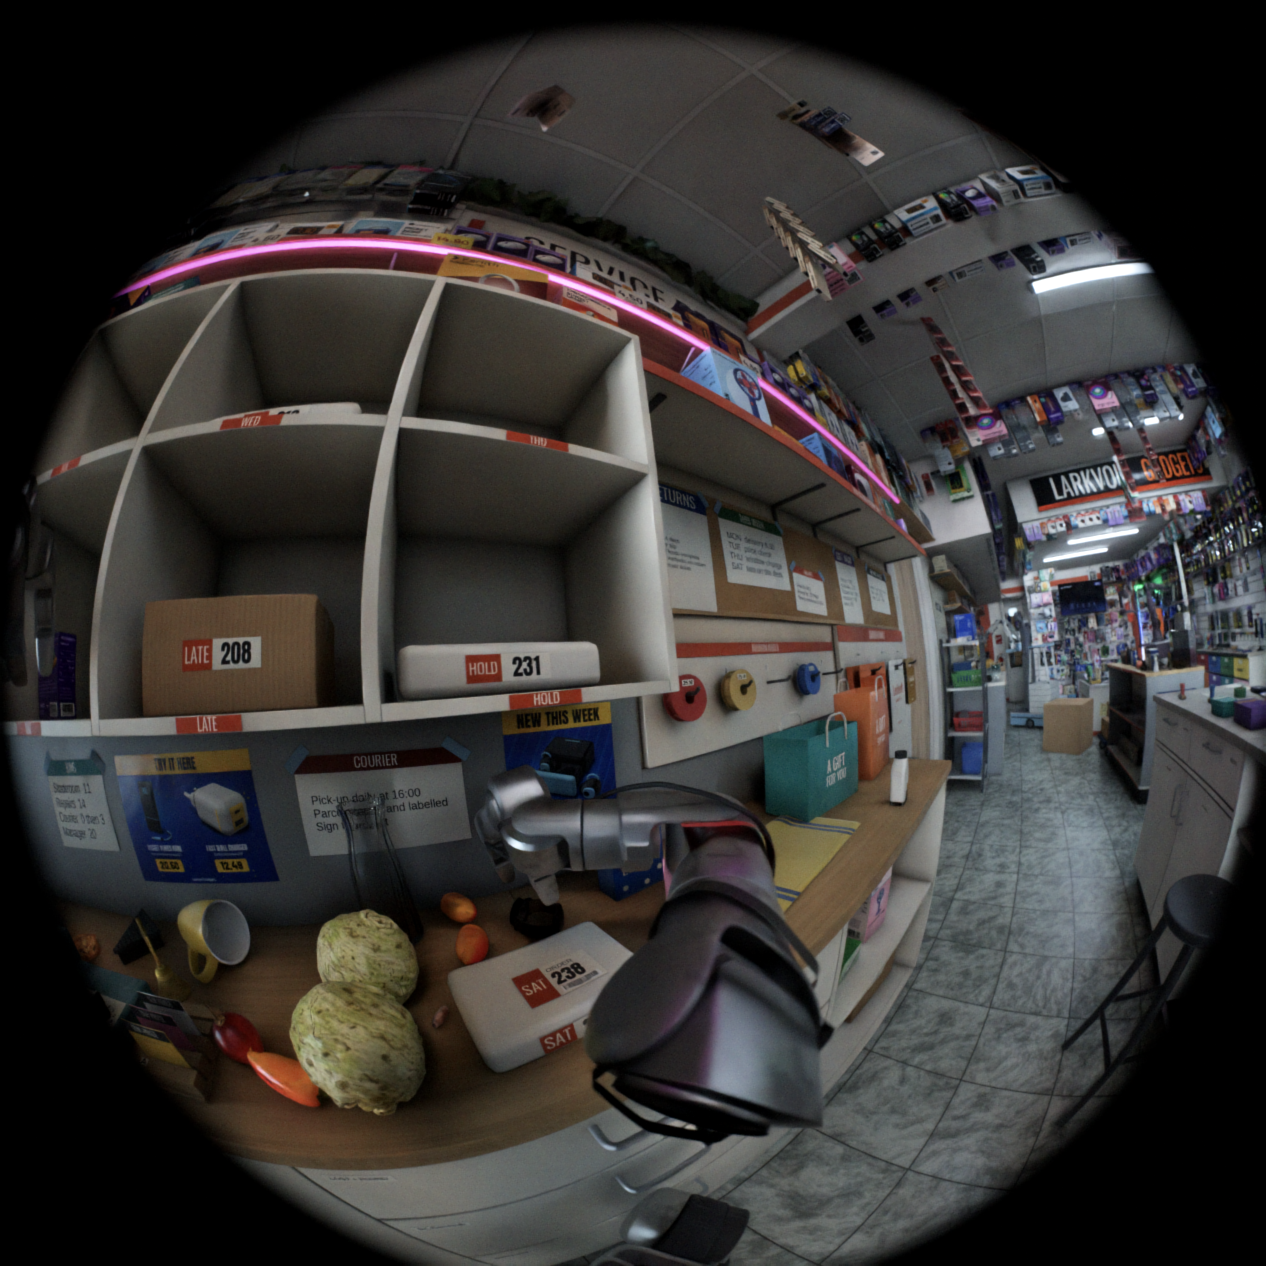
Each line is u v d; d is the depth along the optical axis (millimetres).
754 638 939
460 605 524
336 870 369
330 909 348
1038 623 3982
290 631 223
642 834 255
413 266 359
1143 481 939
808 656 1059
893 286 733
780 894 444
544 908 451
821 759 705
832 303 911
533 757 572
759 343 1205
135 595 121
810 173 416
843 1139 313
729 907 138
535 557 602
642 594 438
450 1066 172
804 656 1045
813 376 1181
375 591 242
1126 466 778
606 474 406
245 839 289
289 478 253
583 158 424
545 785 312
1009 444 1453
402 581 473
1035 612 4016
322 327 243
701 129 304
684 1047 70
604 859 255
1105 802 1113
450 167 334
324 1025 110
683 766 750
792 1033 79
